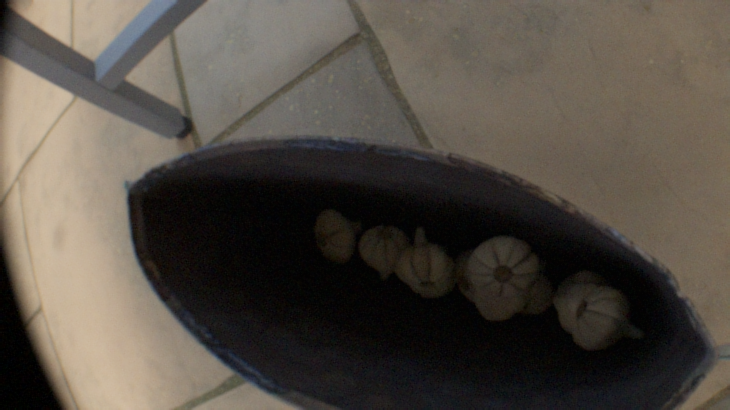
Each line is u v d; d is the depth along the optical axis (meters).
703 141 0.593
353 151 0.267
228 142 0.245
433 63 0.619
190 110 0.615
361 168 0.299
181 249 0.281
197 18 0.648
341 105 0.609
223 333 0.240
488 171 0.246
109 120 0.610
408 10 0.638
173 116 0.561
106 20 0.659
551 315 0.543
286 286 0.376
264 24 0.640
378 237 0.509
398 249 0.507
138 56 0.423
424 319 0.440
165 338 0.527
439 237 0.549
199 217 0.321
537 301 0.501
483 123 0.600
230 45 0.633
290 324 0.308
